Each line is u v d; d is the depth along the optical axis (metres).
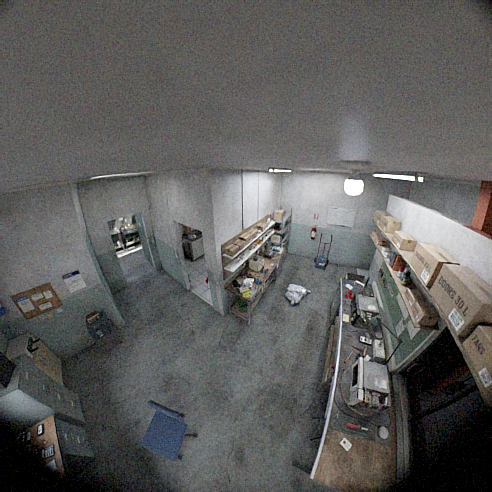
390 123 0.105
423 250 0.777
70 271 1.348
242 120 0.158
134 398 0.834
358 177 0.585
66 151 0.156
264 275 2.891
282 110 0.125
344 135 0.187
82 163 0.306
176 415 0.561
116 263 2.924
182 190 2.494
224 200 2.322
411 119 0.082
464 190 0.901
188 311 2.706
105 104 0.076
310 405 0.875
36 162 0.154
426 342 0.458
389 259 1.510
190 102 0.104
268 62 0.059
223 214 2.336
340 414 0.459
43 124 0.062
